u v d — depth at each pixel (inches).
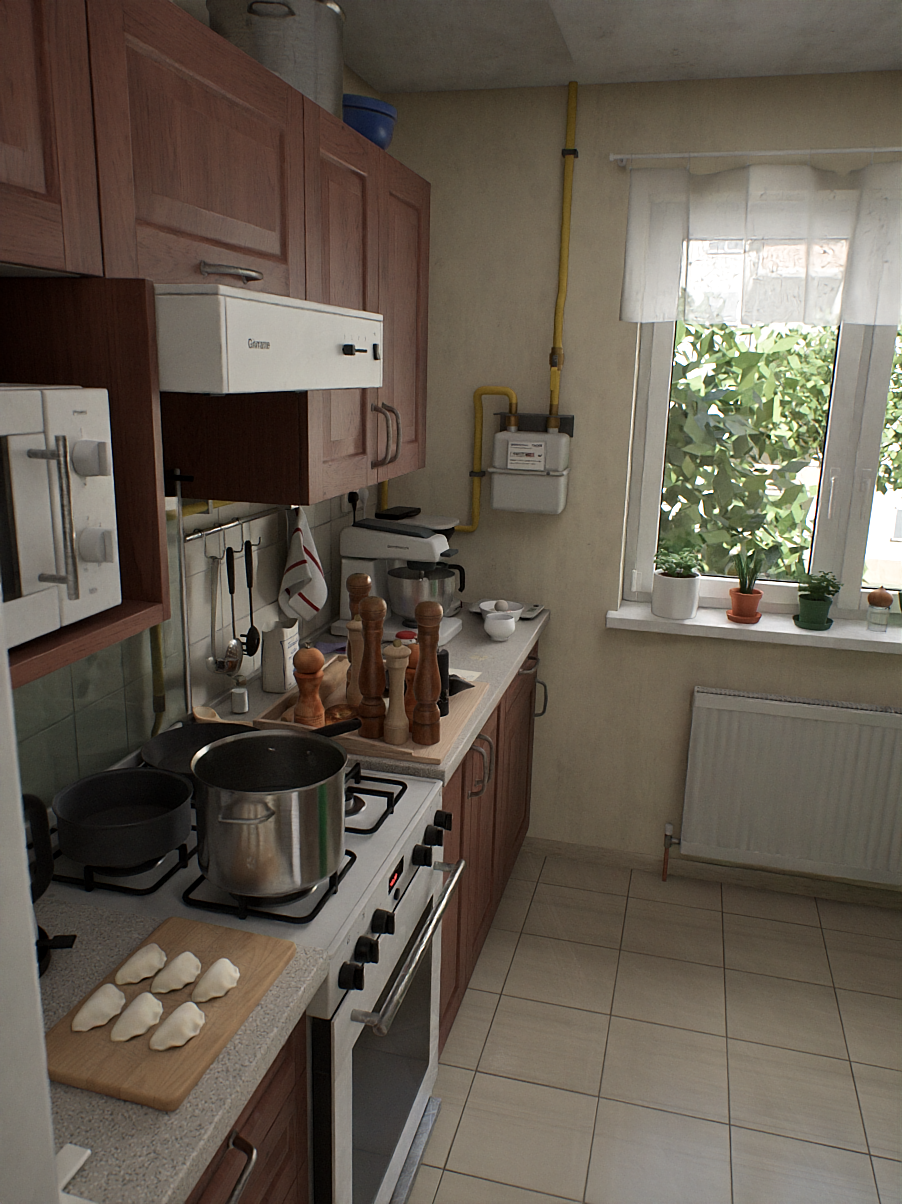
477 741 90.78
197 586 80.89
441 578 110.65
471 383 118.90
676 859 126.91
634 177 108.53
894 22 86.55
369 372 63.75
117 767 67.30
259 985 46.21
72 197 41.76
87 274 43.24
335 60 71.32
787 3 82.76
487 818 99.76
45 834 50.36
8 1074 22.23
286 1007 45.63
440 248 115.93
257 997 45.57
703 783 119.54
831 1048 95.25
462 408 119.95
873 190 103.37
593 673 123.89
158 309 44.36
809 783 116.30
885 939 114.00
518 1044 94.54
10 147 38.00
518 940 111.82
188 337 44.31
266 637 87.47
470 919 95.24
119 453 45.58
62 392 38.76
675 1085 89.71
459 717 82.46
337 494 75.96
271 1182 49.69
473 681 92.02
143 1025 42.75
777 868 123.85
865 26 87.70
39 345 45.29
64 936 48.07
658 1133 84.00
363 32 92.79
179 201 50.14
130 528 46.42
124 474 45.79
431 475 123.08
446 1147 81.86
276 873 53.13
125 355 44.27
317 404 70.38
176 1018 42.47
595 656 123.27
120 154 44.82
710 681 120.20
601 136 108.38
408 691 78.51
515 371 117.16
